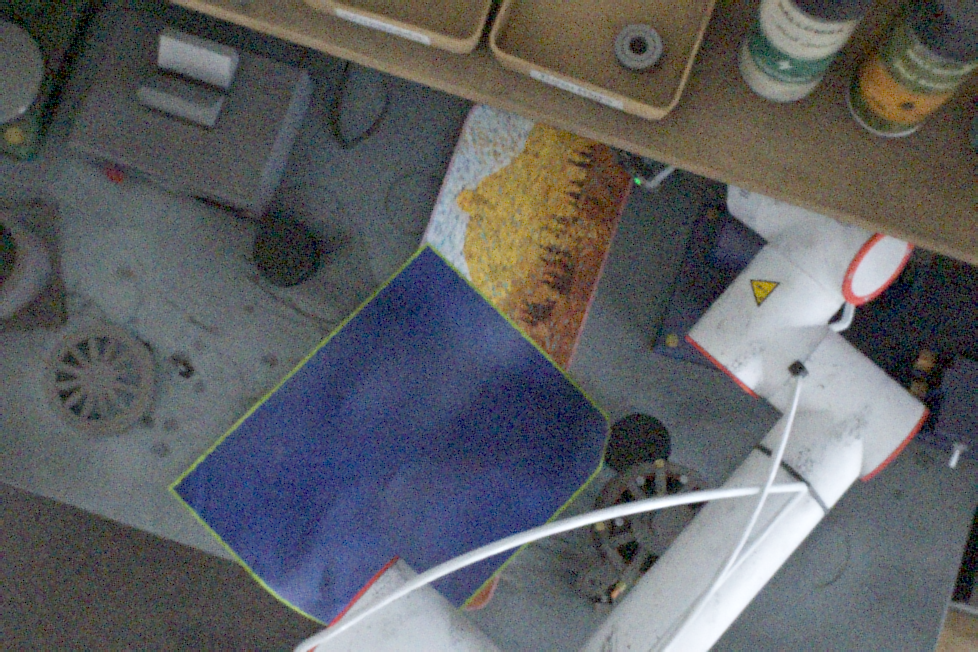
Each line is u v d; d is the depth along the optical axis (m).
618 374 1.492
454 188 1.521
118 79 1.461
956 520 1.471
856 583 1.459
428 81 1.007
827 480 1.055
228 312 1.498
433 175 1.526
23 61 1.498
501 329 1.494
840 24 0.858
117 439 1.473
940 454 1.483
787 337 1.063
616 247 1.515
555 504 1.466
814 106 1.001
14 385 1.481
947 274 1.515
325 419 1.477
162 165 1.446
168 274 1.504
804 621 1.452
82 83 1.538
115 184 1.520
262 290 1.502
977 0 0.804
